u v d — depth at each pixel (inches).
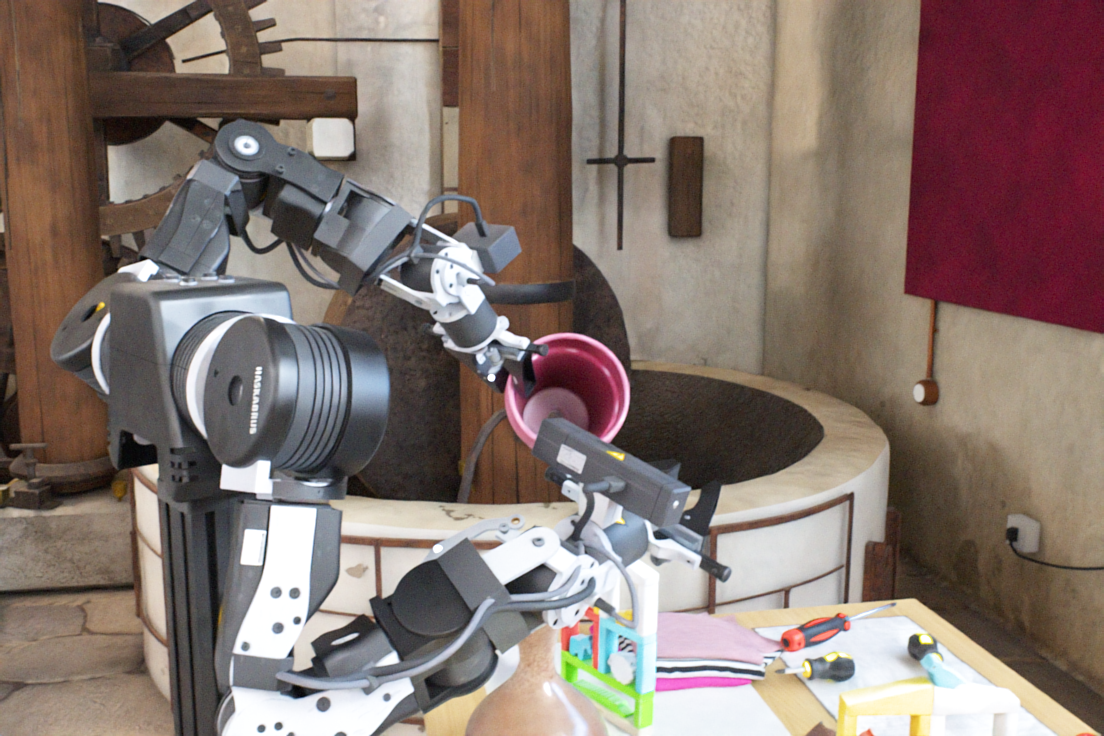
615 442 158.72
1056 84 108.62
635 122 183.62
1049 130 109.92
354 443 27.17
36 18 126.63
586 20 179.16
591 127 182.33
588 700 41.48
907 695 33.01
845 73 159.69
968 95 123.98
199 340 29.22
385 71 174.39
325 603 90.53
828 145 166.05
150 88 146.66
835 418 127.23
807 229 174.48
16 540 132.12
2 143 129.51
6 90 128.16
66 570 133.86
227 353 27.43
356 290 43.20
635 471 29.40
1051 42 109.19
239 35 160.40
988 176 120.61
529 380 47.36
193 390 28.28
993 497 125.83
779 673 49.06
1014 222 116.16
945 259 129.81
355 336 28.00
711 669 49.11
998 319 123.80
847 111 159.46
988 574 127.31
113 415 32.87
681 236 184.81
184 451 31.08
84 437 136.41
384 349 130.85
